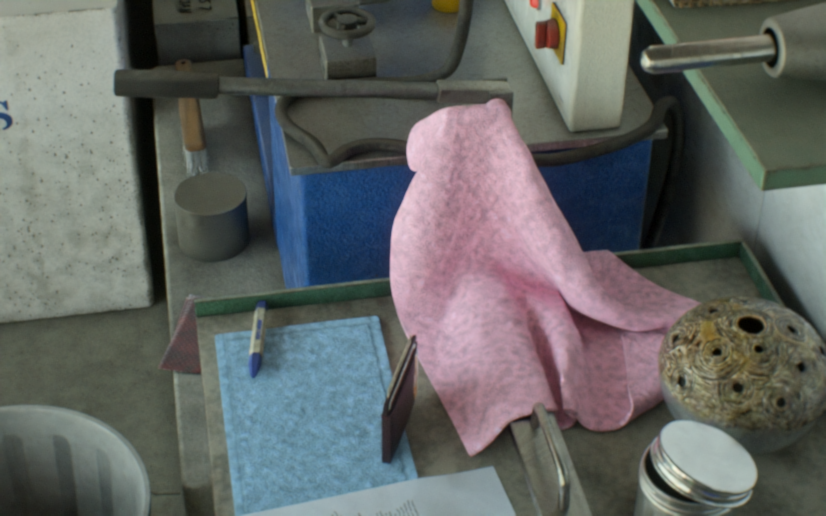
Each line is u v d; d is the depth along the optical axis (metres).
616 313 1.472
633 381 1.426
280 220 1.971
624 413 1.401
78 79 2.356
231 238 2.105
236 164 2.319
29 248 2.530
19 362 2.534
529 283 1.530
